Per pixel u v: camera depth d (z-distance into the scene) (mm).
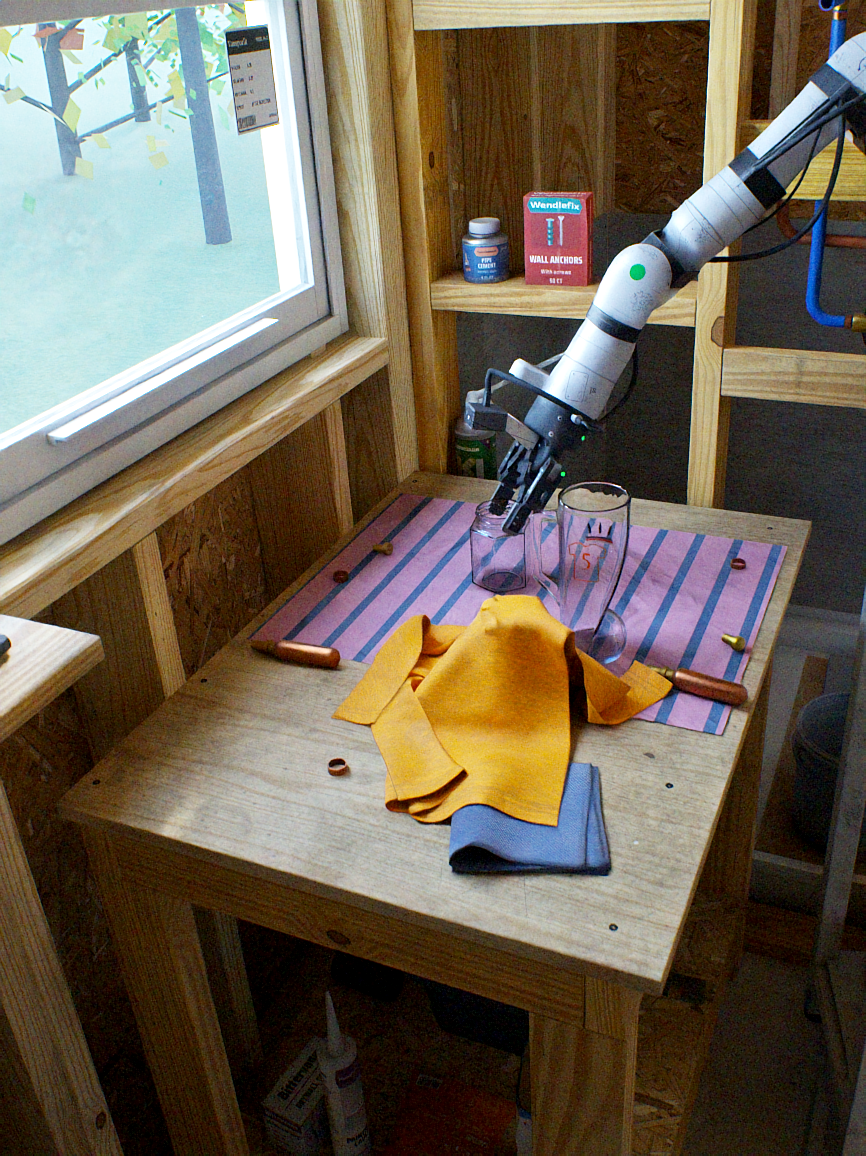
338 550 1507
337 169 1490
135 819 1047
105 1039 1445
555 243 1512
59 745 1280
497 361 1948
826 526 2557
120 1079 1489
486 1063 1546
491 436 1708
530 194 1509
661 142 2413
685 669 1170
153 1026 1243
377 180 1484
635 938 886
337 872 971
